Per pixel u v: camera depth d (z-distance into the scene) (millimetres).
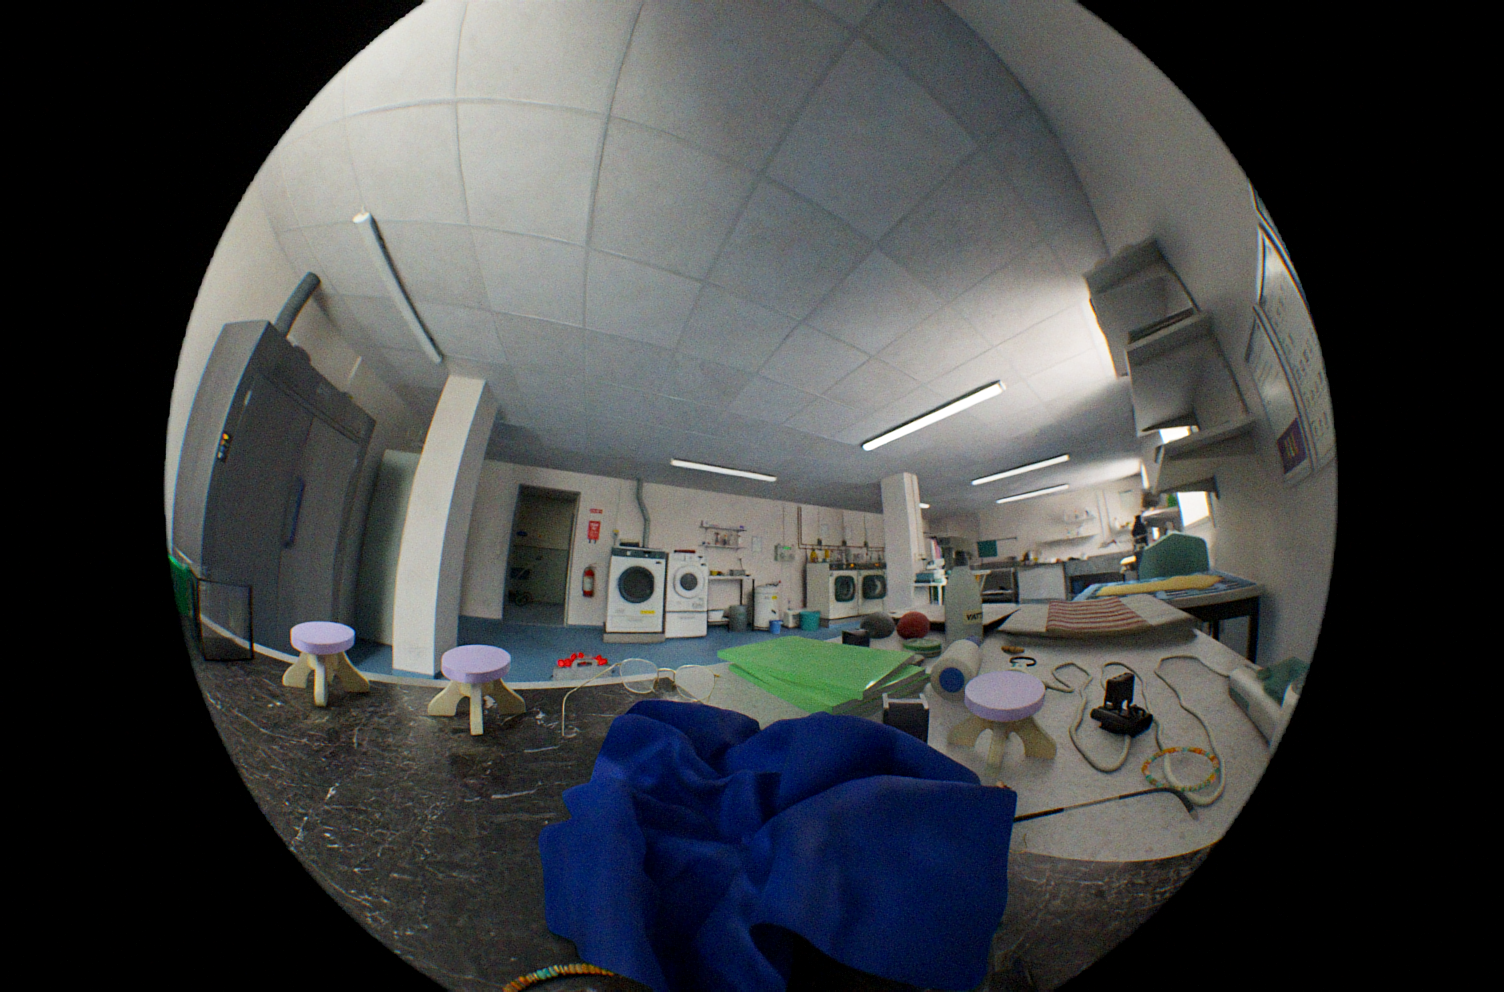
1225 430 257
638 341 1800
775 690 336
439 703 170
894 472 4253
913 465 3938
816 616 4762
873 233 1076
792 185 907
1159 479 595
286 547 653
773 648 435
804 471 4316
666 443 3420
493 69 321
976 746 179
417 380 1885
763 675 348
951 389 2177
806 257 1234
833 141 727
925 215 950
